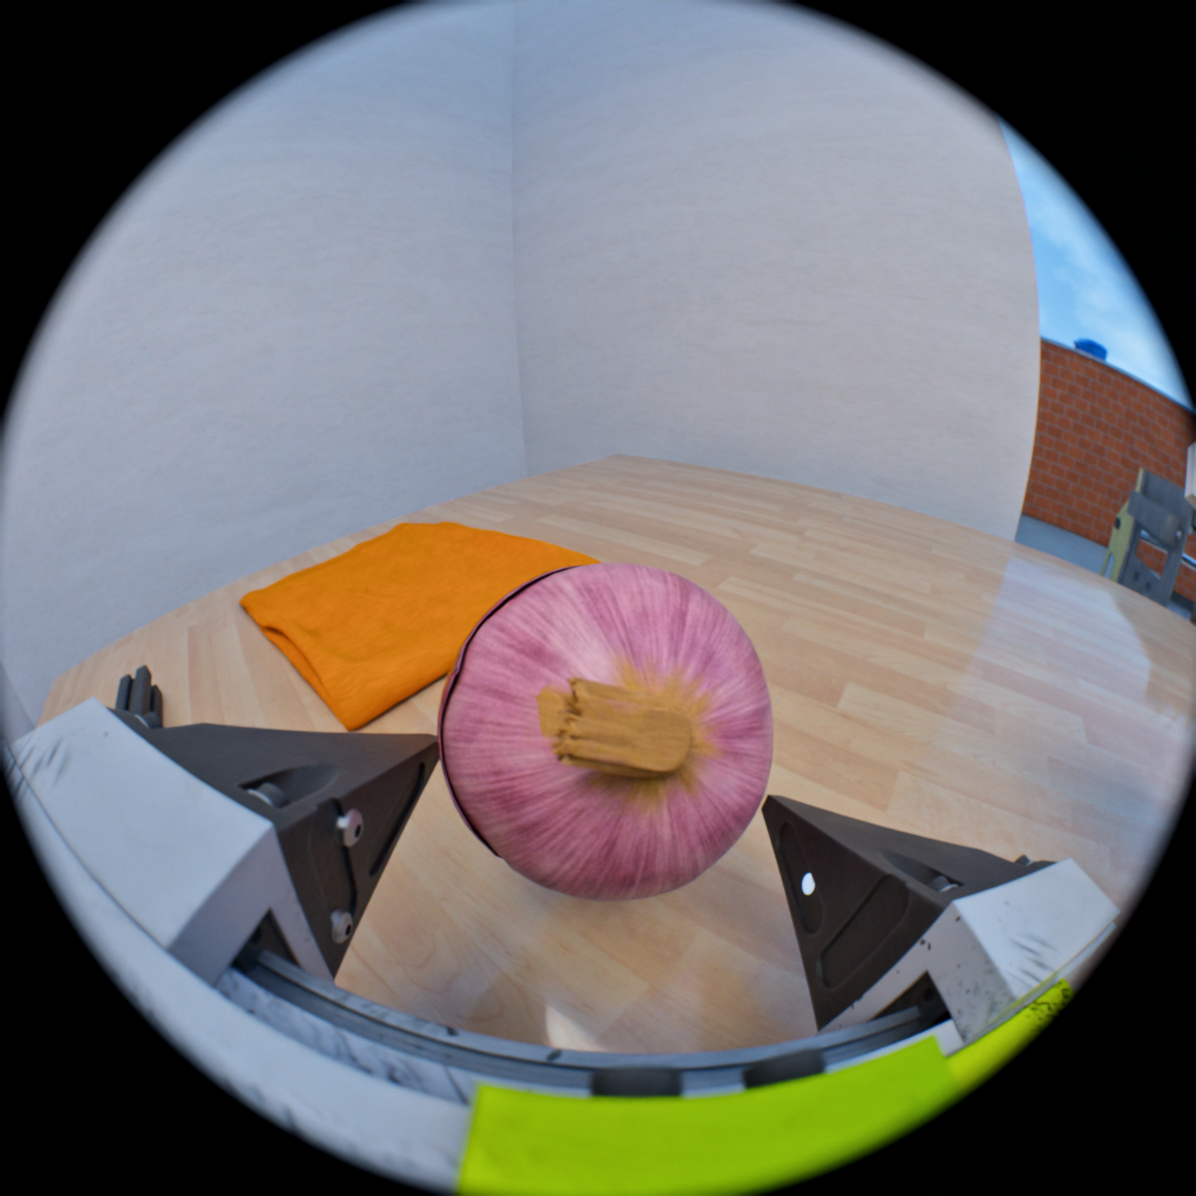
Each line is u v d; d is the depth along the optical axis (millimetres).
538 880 73
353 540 477
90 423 334
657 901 129
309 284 589
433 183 661
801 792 165
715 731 70
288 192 443
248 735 54
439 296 817
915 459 561
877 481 621
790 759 182
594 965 107
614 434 950
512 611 85
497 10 368
